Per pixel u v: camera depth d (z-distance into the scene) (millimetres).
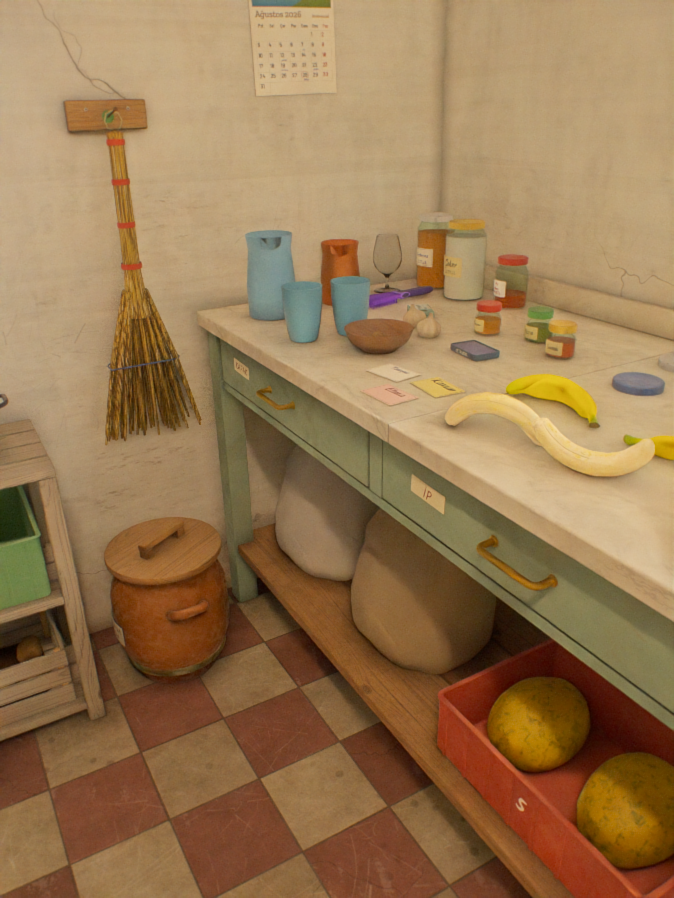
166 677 1787
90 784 1540
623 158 1512
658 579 737
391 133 1911
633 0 1407
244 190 1769
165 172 1661
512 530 962
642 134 1461
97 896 1313
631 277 1564
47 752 1621
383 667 1572
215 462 2003
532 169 1736
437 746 1371
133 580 1640
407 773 1552
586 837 1107
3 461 1474
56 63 1475
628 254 1557
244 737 1652
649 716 1273
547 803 1102
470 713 1387
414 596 1486
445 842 1400
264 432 2048
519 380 1209
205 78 1630
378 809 1471
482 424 1111
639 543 799
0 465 1464
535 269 1803
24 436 1588
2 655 1783
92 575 1938
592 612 865
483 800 1260
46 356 1676
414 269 2103
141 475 1905
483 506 1005
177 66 1592
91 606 1970
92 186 1594
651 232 1495
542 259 1775
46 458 1482
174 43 1572
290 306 1483
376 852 1385
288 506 1902
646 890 1096
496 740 1271
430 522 1133
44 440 1744
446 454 1017
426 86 1912
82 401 1756
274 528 2110
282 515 1926
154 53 1559
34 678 1609
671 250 1465
